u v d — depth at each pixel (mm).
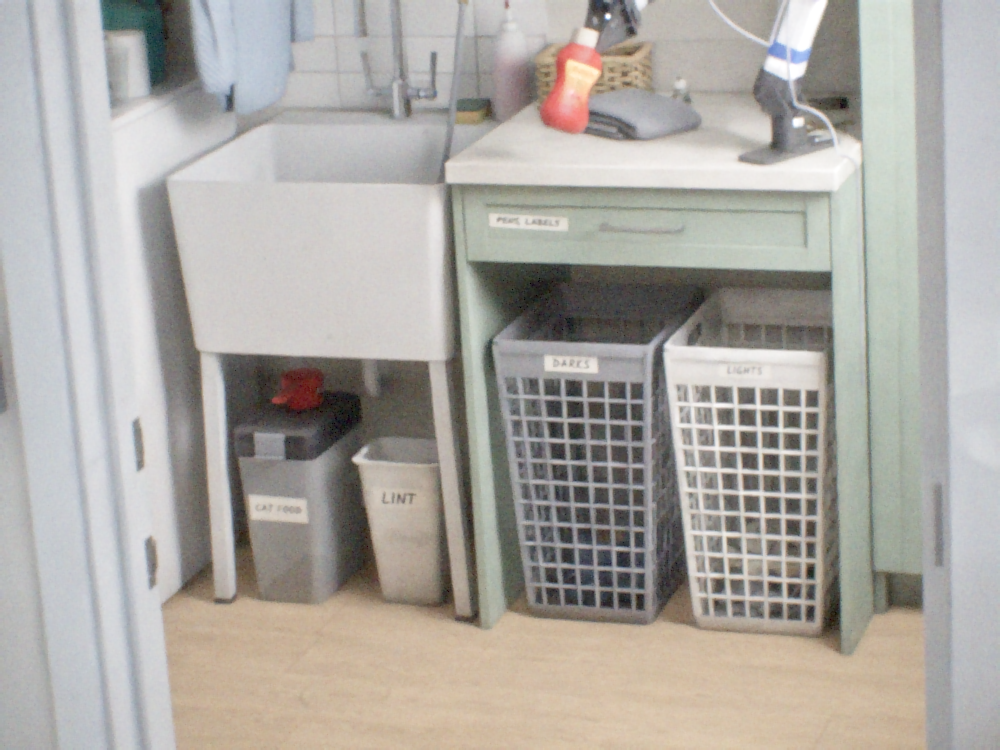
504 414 5308
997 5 2579
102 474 3090
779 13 4917
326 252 5277
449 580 5578
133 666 3180
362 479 5476
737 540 5409
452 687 5150
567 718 4991
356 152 5717
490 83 5719
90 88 3001
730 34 5539
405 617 5484
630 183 5010
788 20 4870
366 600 5580
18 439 3068
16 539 3107
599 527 5328
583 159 5074
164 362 5547
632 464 5264
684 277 5719
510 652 5289
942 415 2731
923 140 2809
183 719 5082
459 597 5436
